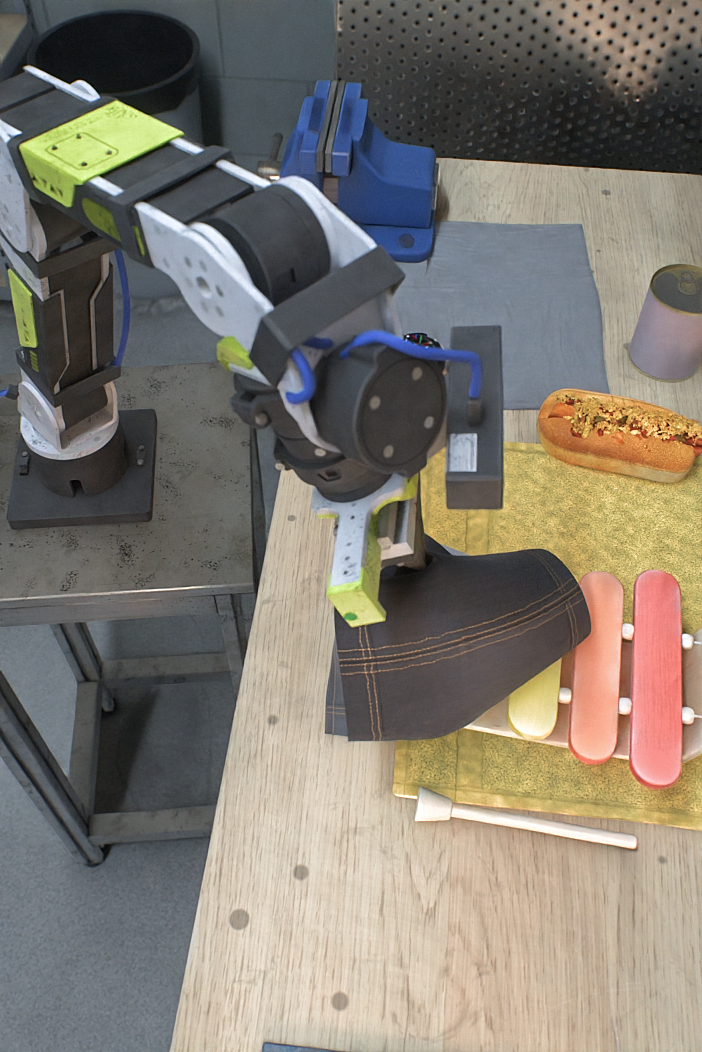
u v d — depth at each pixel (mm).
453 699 652
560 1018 633
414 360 461
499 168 1203
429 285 1069
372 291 455
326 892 681
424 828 708
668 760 673
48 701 1748
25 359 814
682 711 695
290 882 685
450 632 637
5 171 593
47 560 942
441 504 882
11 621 950
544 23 1283
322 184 1087
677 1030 629
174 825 1474
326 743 747
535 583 676
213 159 513
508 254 1101
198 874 1566
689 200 1164
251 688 775
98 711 1602
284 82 2266
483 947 659
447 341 1015
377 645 637
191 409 1062
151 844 1595
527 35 1294
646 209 1154
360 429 453
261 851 698
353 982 646
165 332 2329
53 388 810
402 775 728
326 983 646
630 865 693
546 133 1393
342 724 754
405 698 645
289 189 474
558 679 713
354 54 1332
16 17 2187
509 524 869
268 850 698
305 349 466
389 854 697
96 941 1504
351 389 450
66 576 931
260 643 800
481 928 667
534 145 1414
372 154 1059
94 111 572
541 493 890
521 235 1121
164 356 2280
